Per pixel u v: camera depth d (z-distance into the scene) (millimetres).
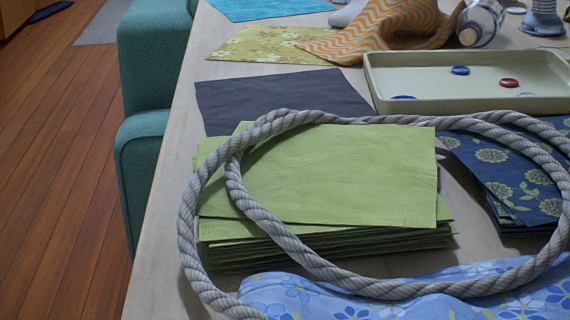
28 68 3597
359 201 373
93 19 4457
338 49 675
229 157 404
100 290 1815
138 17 1272
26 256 1970
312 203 373
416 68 612
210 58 672
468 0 859
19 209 2224
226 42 719
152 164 1225
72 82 3349
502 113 471
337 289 336
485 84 572
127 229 1300
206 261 357
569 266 341
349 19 738
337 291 334
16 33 4283
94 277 1870
